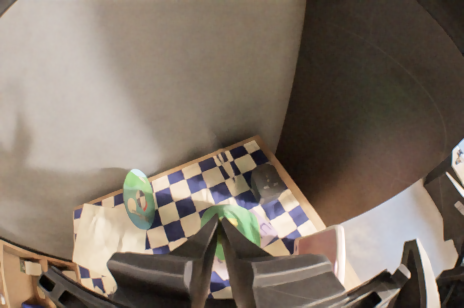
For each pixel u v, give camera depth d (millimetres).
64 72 132
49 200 241
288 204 312
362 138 241
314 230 271
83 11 95
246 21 218
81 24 106
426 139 119
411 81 119
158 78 229
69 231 377
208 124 356
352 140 265
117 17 130
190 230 284
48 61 103
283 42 277
